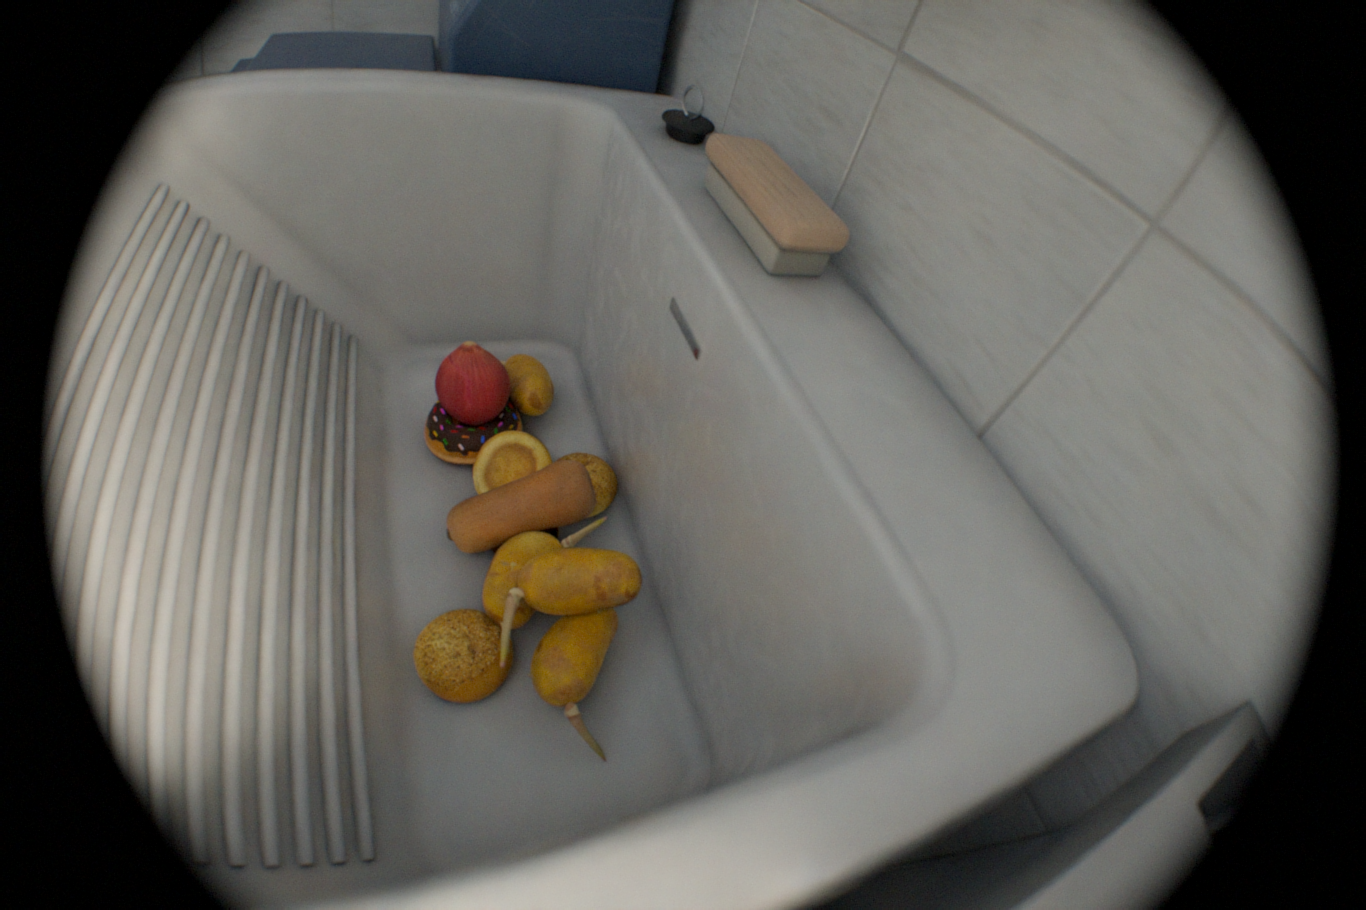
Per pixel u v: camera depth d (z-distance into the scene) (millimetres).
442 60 623
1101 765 256
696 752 435
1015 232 274
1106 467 246
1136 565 237
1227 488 199
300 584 364
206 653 277
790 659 314
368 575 438
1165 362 217
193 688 261
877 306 373
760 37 450
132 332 317
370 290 570
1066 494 267
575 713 398
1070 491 265
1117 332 234
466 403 516
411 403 597
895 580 237
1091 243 238
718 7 503
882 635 243
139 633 250
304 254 514
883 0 324
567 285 641
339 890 270
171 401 327
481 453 524
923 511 253
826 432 275
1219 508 202
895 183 343
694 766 429
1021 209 268
